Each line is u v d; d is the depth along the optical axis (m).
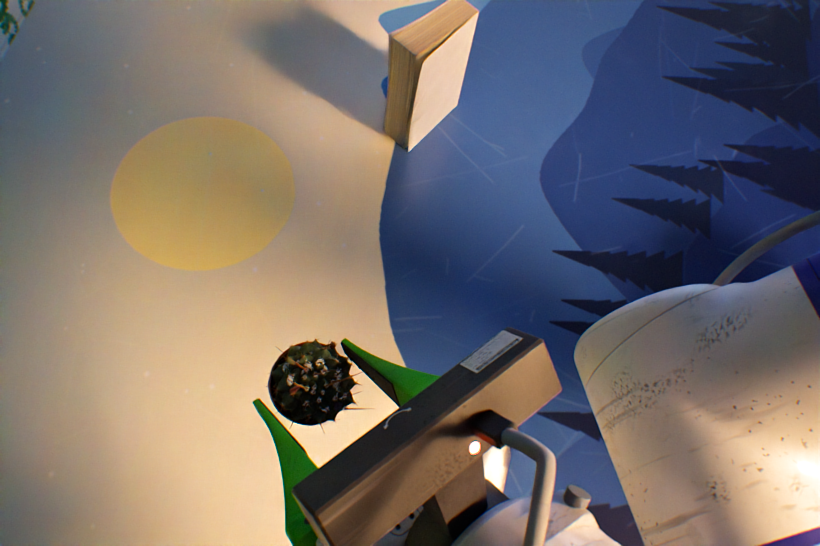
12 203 0.948
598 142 1.077
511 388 0.335
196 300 0.912
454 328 0.927
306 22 1.128
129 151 0.998
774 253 1.019
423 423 0.320
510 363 0.334
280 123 1.041
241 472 0.827
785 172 1.084
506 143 1.061
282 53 1.097
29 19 1.082
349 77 1.088
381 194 1.004
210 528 0.798
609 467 0.867
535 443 0.297
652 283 0.981
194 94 1.050
